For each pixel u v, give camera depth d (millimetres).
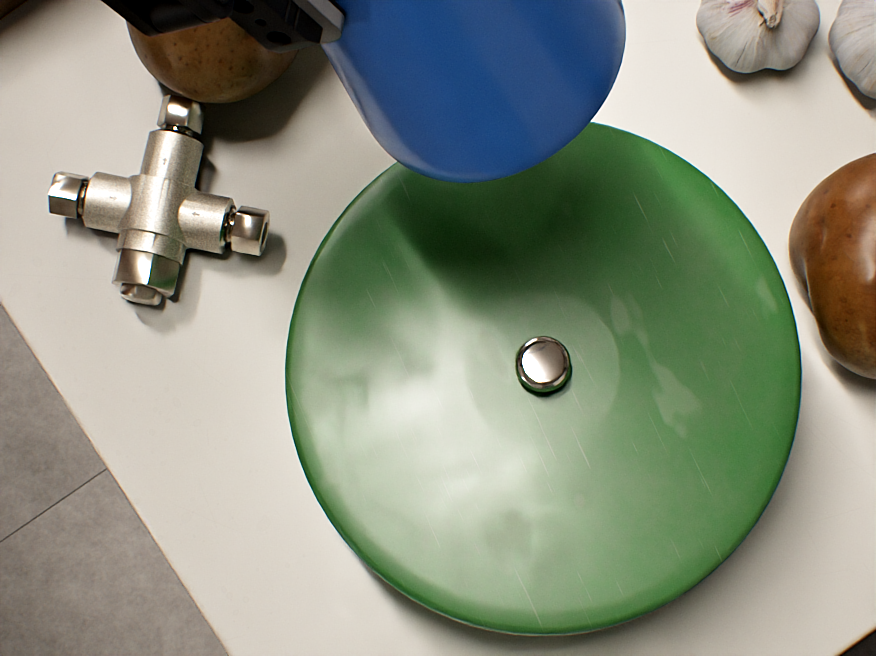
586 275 727
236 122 834
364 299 729
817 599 792
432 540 713
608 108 829
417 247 732
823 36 831
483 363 722
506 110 550
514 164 571
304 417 723
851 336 754
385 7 508
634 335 722
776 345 721
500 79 540
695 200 731
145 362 818
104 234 828
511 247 730
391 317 727
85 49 842
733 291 725
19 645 1537
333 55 546
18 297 825
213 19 467
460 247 731
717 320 723
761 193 821
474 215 733
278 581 801
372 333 727
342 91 835
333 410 723
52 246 828
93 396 816
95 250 827
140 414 814
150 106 837
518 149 565
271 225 826
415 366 724
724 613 792
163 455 811
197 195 804
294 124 833
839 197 758
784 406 717
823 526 796
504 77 540
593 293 725
